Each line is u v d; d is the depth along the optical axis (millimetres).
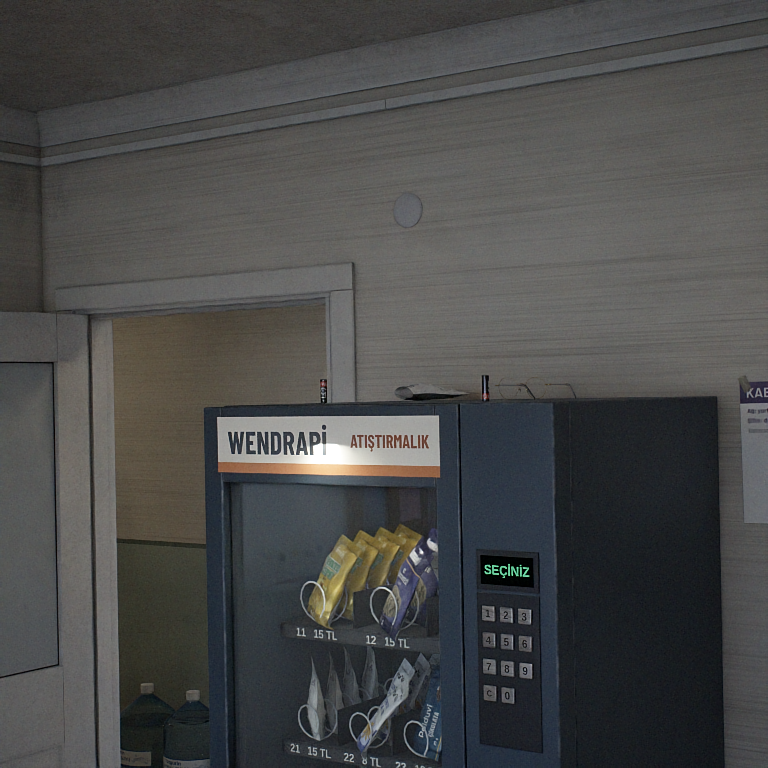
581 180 3123
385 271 3442
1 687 3789
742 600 2911
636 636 2556
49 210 4164
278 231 3643
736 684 2921
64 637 3975
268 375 6074
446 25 3194
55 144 4135
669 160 2999
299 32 3231
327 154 3545
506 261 3239
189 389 6351
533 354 3199
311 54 3443
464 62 3279
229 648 2754
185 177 3836
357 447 2549
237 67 3564
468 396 3303
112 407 4204
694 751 2765
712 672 2848
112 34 3217
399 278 3417
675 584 2704
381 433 2517
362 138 3480
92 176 4054
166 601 6448
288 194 3622
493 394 3263
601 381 3098
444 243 3339
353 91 3486
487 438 2386
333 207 3535
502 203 3244
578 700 2366
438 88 3346
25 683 3857
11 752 3813
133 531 6571
